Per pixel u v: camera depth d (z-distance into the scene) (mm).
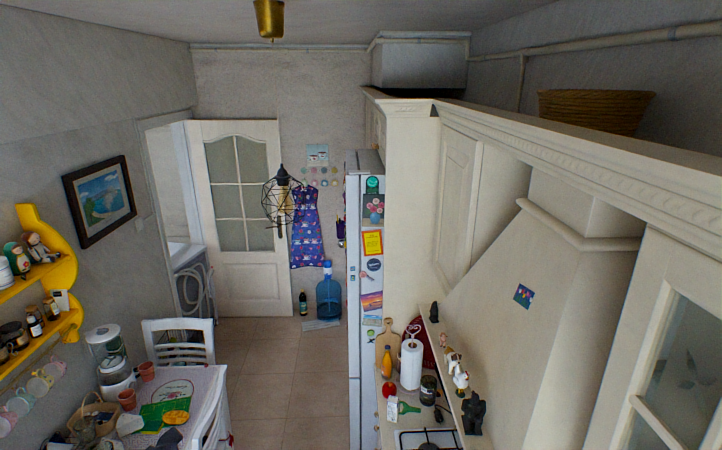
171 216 4299
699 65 810
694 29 767
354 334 2103
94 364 2048
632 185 507
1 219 1512
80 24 1864
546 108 913
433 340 1189
